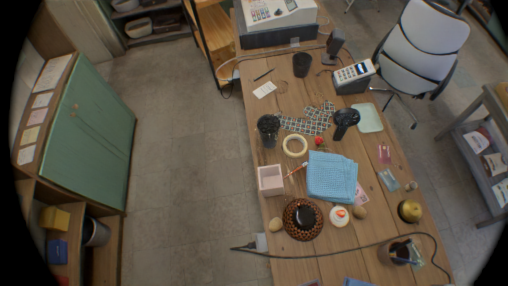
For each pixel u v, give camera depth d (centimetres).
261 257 152.5
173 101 225.9
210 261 152.0
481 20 274.5
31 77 122.4
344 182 82.1
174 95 229.8
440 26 107.3
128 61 261.3
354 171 85.8
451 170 176.7
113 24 237.5
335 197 79.2
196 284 144.5
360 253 71.8
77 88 133.7
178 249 156.4
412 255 70.0
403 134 196.4
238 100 223.1
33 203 110.8
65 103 120.7
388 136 93.6
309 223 71.8
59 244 105.6
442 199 165.2
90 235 148.9
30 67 121.4
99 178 142.9
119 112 182.1
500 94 125.3
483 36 268.8
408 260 60.3
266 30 115.9
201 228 163.7
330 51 108.0
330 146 92.4
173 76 243.8
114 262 142.8
